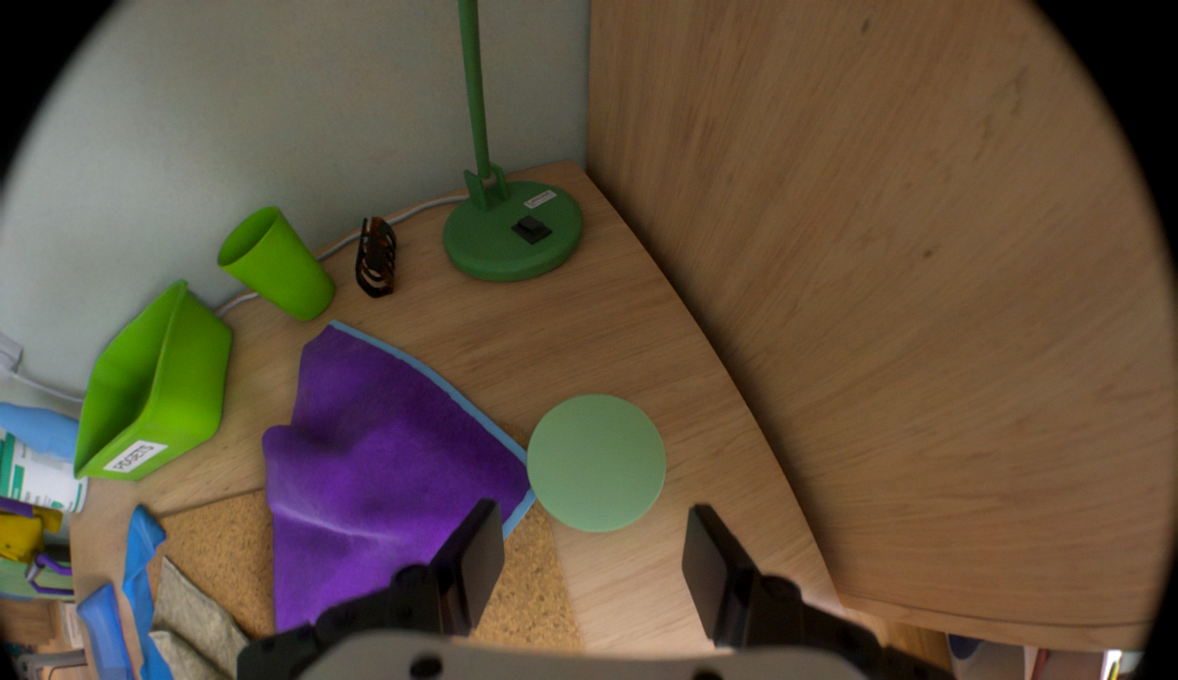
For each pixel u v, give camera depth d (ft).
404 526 0.628
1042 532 0.187
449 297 0.916
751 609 0.191
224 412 0.803
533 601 0.637
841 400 0.556
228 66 0.352
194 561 0.625
